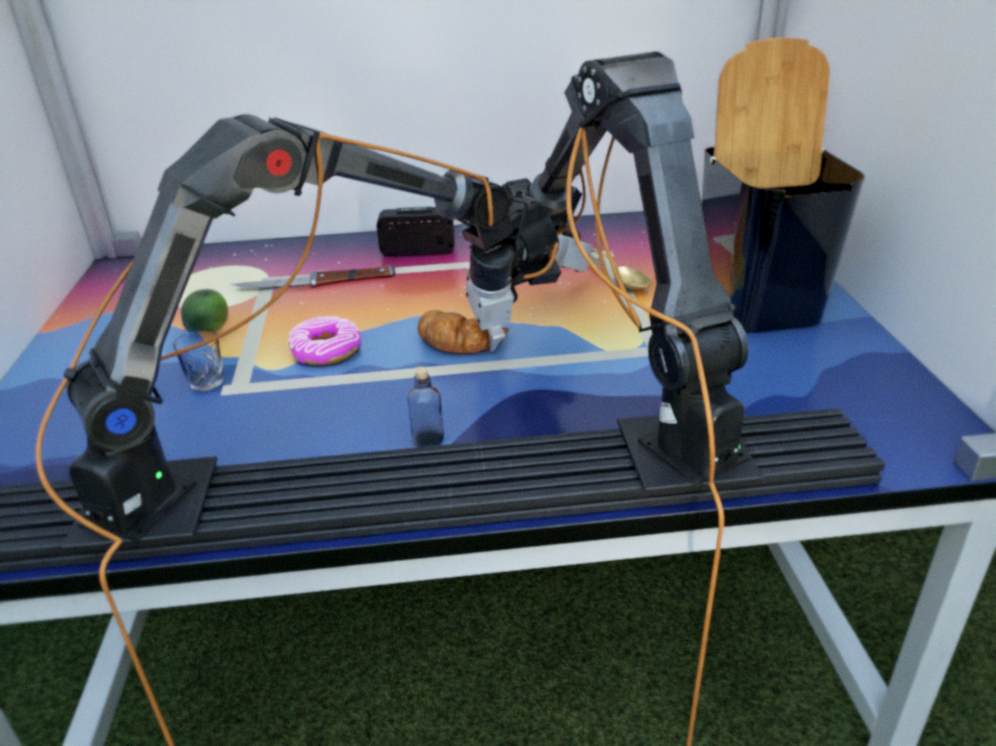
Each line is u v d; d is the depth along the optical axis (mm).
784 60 1107
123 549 823
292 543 839
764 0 1382
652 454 885
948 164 997
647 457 880
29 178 1271
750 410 1010
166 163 1451
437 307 1278
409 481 870
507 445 920
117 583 825
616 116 790
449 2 1360
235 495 868
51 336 1243
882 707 1171
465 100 1448
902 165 1093
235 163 724
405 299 1306
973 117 945
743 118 1131
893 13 1083
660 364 824
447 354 1154
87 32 1326
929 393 1028
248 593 866
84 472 769
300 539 836
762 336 1164
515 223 974
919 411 996
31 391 1110
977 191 949
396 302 1298
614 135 809
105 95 1380
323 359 1122
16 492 882
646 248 1443
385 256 1455
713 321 809
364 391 1079
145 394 762
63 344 1220
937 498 887
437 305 1284
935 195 1028
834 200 1050
